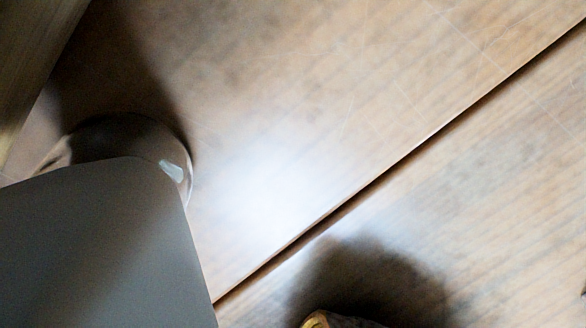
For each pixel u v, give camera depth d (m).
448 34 0.134
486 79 0.143
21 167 0.142
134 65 0.130
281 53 0.132
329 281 0.181
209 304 0.057
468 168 0.160
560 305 0.203
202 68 0.132
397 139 0.151
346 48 0.133
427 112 0.147
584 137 0.158
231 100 0.138
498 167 0.161
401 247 0.175
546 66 0.143
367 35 0.132
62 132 0.138
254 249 0.169
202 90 0.136
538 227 0.177
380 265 0.179
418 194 0.163
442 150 0.155
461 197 0.166
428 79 0.141
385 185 0.160
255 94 0.138
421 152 0.155
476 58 0.139
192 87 0.135
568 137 0.157
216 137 0.144
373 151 0.152
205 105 0.138
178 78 0.133
